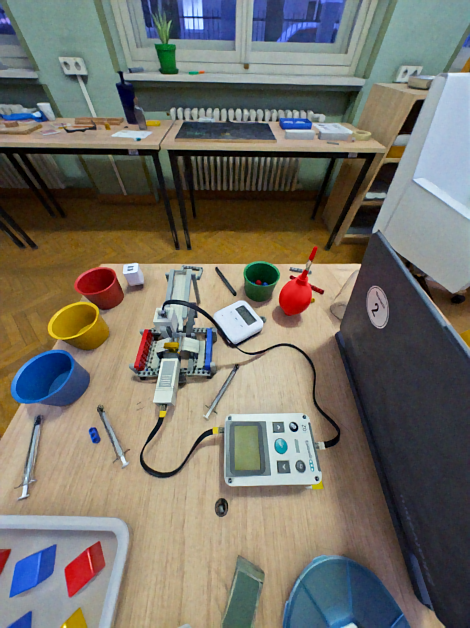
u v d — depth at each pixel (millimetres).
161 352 337
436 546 174
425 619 199
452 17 1266
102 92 1500
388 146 1198
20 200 2170
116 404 312
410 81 1160
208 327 381
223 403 316
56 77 1437
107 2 1282
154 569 215
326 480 262
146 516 239
